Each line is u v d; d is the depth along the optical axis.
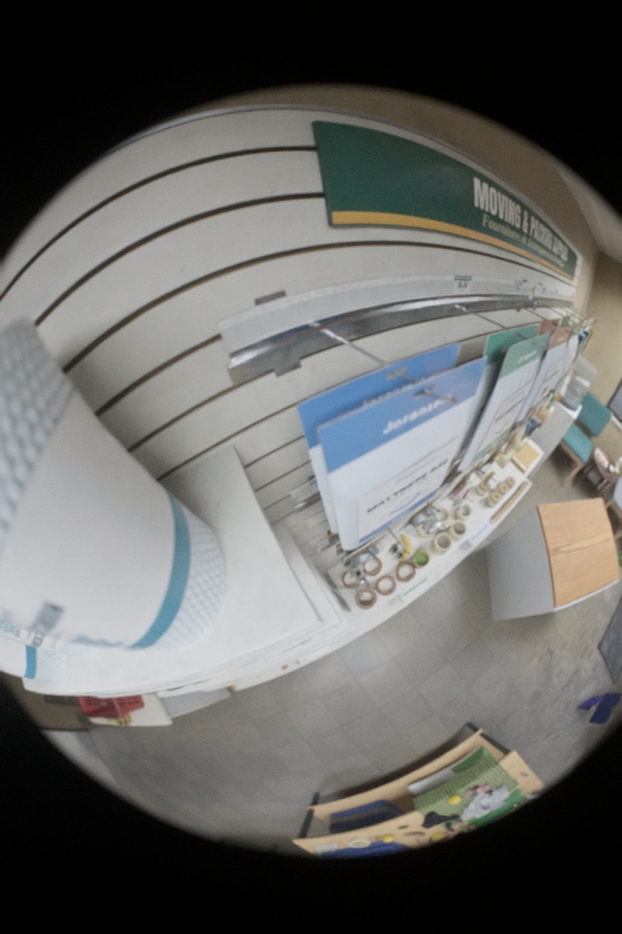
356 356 0.370
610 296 0.615
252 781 0.664
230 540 0.275
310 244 0.202
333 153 0.095
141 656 0.184
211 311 0.213
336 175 0.125
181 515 0.207
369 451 0.243
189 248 0.145
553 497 1.793
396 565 1.219
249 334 0.254
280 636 0.207
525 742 0.511
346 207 0.166
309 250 0.218
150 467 0.304
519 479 1.387
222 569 0.248
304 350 0.302
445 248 0.276
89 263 0.085
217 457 0.354
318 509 0.674
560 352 0.405
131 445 0.263
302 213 0.165
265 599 0.231
